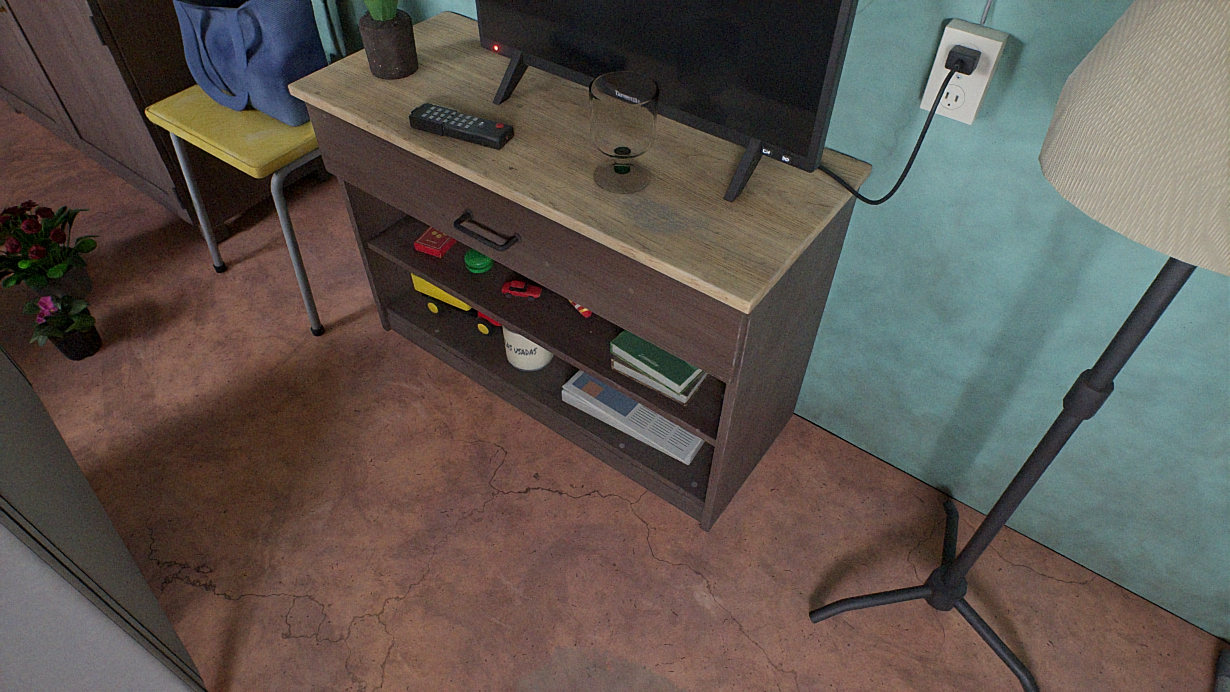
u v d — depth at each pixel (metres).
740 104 1.025
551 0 1.113
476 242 1.231
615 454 1.443
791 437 1.541
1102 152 0.615
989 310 1.161
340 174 1.372
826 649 1.243
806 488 1.458
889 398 1.396
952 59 0.913
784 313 1.119
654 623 1.270
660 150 1.142
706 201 1.055
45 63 1.838
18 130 2.303
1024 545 1.379
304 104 1.479
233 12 1.351
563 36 1.141
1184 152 0.564
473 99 1.238
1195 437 1.075
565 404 1.501
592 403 1.461
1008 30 0.913
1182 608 1.271
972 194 1.067
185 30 1.450
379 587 1.305
